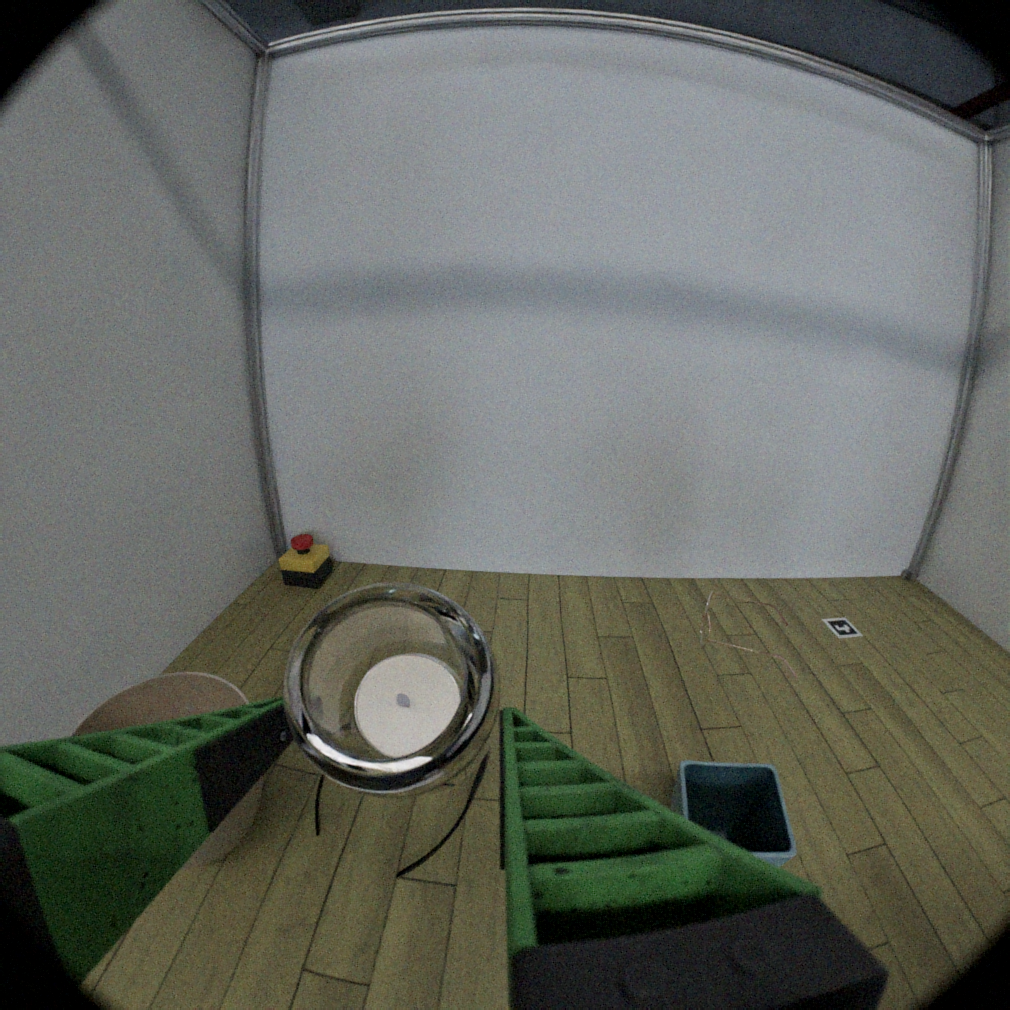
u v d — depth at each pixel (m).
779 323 0.598
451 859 0.297
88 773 0.050
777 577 0.761
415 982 0.196
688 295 0.596
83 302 0.308
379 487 0.732
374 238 0.585
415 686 0.147
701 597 0.705
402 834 0.316
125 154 0.300
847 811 0.303
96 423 0.354
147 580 0.443
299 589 0.687
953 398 0.606
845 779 0.339
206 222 0.470
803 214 0.528
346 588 0.702
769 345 0.612
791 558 0.745
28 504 0.273
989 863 0.201
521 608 0.674
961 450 0.615
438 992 0.191
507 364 0.650
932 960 0.152
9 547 0.251
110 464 0.380
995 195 0.428
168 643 0.474
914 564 0.724
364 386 0.670
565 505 0.728
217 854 0.227
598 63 0.466
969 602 0.576
